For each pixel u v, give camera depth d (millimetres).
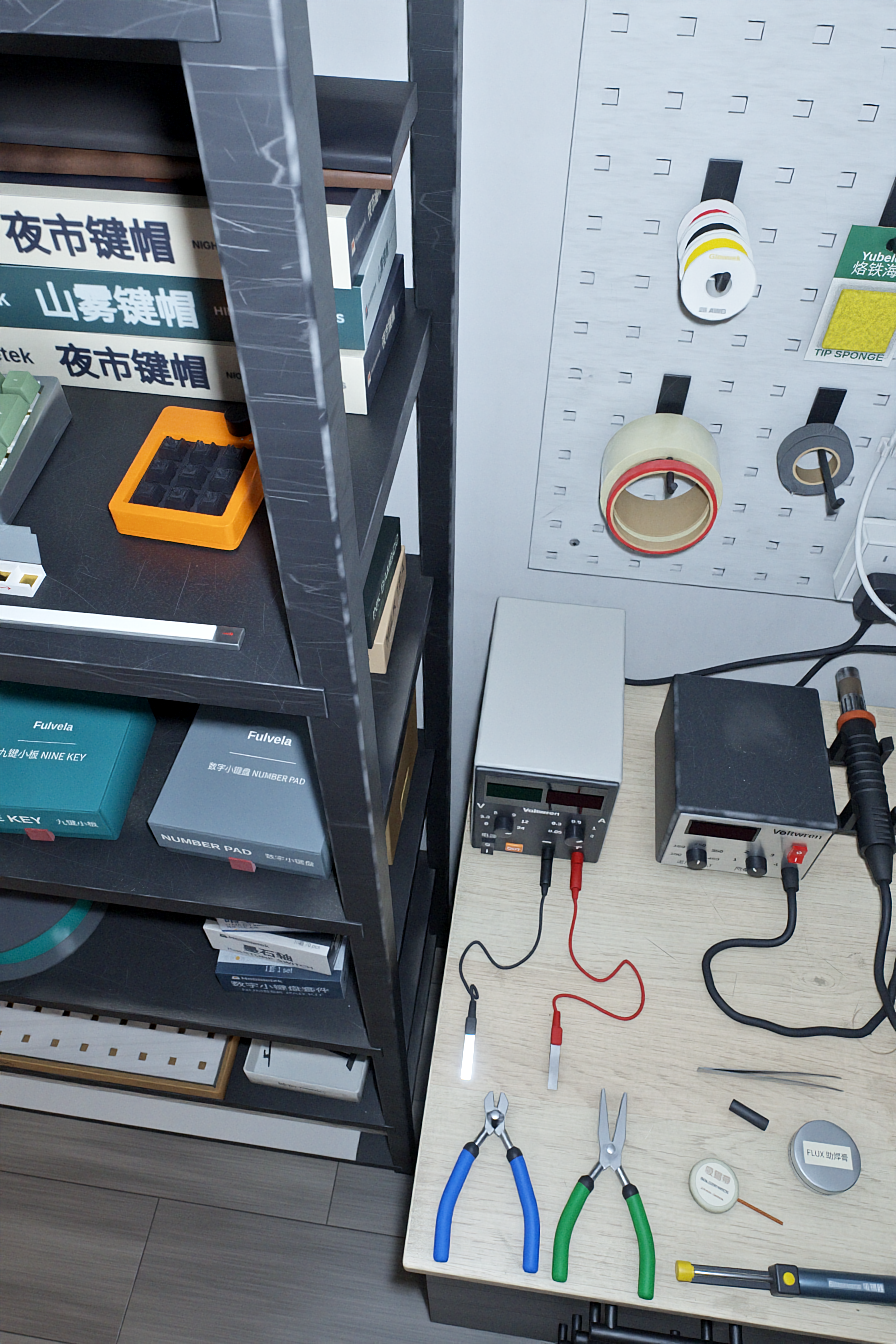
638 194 621
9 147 528
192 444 542
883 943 762
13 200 518
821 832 788
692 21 558
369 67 602
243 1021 920
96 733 714
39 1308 1275
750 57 551
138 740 743
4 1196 1362
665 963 818
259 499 535
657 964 817
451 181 606
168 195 516
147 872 696
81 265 544
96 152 525
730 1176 702
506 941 830
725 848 831
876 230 604
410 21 539
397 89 523
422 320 670
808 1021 786
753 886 865
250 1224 1343
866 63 545
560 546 878
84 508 537
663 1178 709
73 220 522
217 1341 1254
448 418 752
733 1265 673
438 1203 697
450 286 663
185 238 521
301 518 368
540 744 787
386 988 771
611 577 929
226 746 707
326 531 372
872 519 798
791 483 746
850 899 857
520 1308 928
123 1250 1320
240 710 729
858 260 622
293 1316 1272
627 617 971
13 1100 1394
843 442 713
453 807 1323
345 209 506
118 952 964
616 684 829
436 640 970
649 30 547
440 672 1011
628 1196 691
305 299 294
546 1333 1132
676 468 695
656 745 945
